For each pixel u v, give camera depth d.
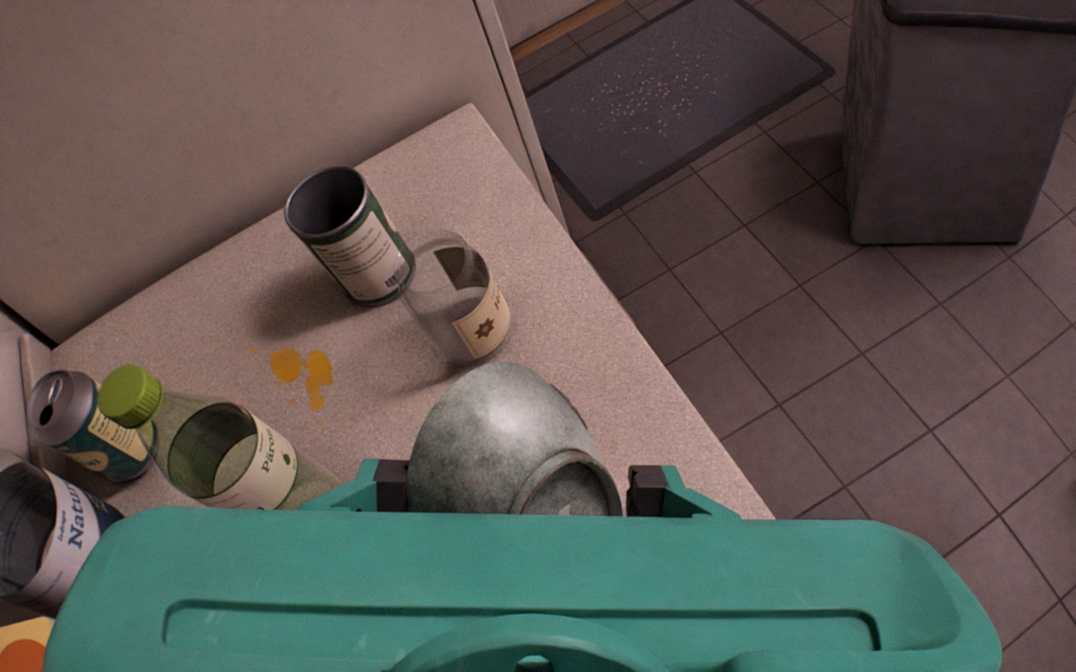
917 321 1.527
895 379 1.481
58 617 0.139
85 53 0.585
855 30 1.463
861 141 1.459
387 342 0.674
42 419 0.605
